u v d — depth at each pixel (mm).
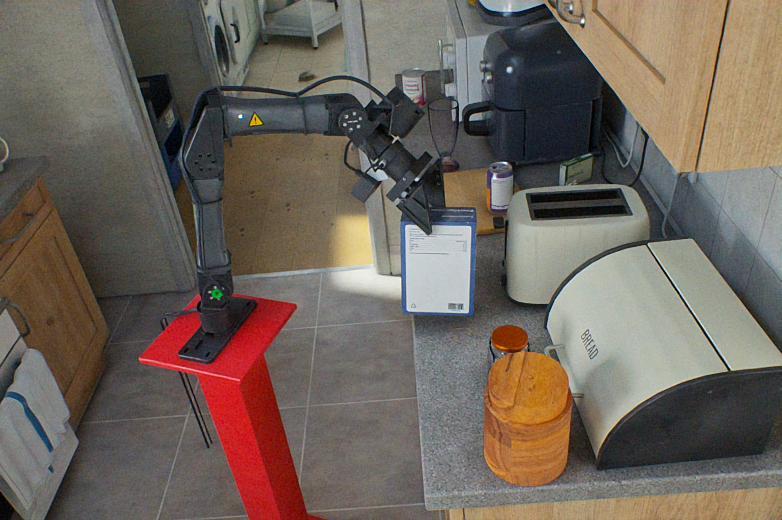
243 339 1304
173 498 2165
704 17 620
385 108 1147
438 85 2374
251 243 3367
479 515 1062
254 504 1601
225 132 1090
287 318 1351
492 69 1726
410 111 1165
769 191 1123
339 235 3347
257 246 3339
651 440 988
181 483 2211
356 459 2221
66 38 2426
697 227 1418
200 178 1107
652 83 762
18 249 2079
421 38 2439
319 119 1125
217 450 2309
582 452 1055
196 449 2322
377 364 2575
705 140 689
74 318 2397
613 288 1131
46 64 2481
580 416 1114
